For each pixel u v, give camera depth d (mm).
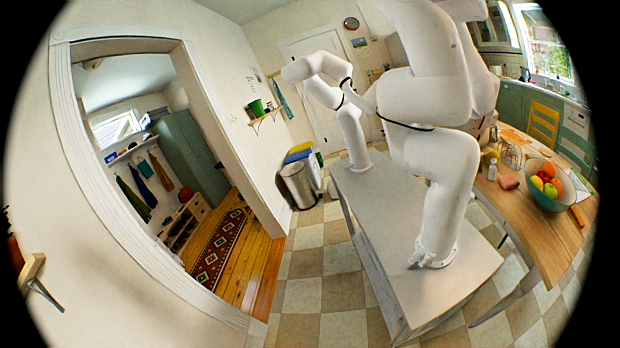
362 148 740
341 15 1716
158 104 2467
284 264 1428
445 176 204
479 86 189
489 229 758
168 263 542
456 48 96
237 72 1576
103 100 1143
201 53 1007
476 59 158
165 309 441
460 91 125
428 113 176
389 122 246
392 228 467
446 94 138
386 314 668
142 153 2085
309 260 1370
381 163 784
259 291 1253
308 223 1772
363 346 655
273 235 1737
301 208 1982
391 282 337
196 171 2767
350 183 752
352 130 696
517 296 154
